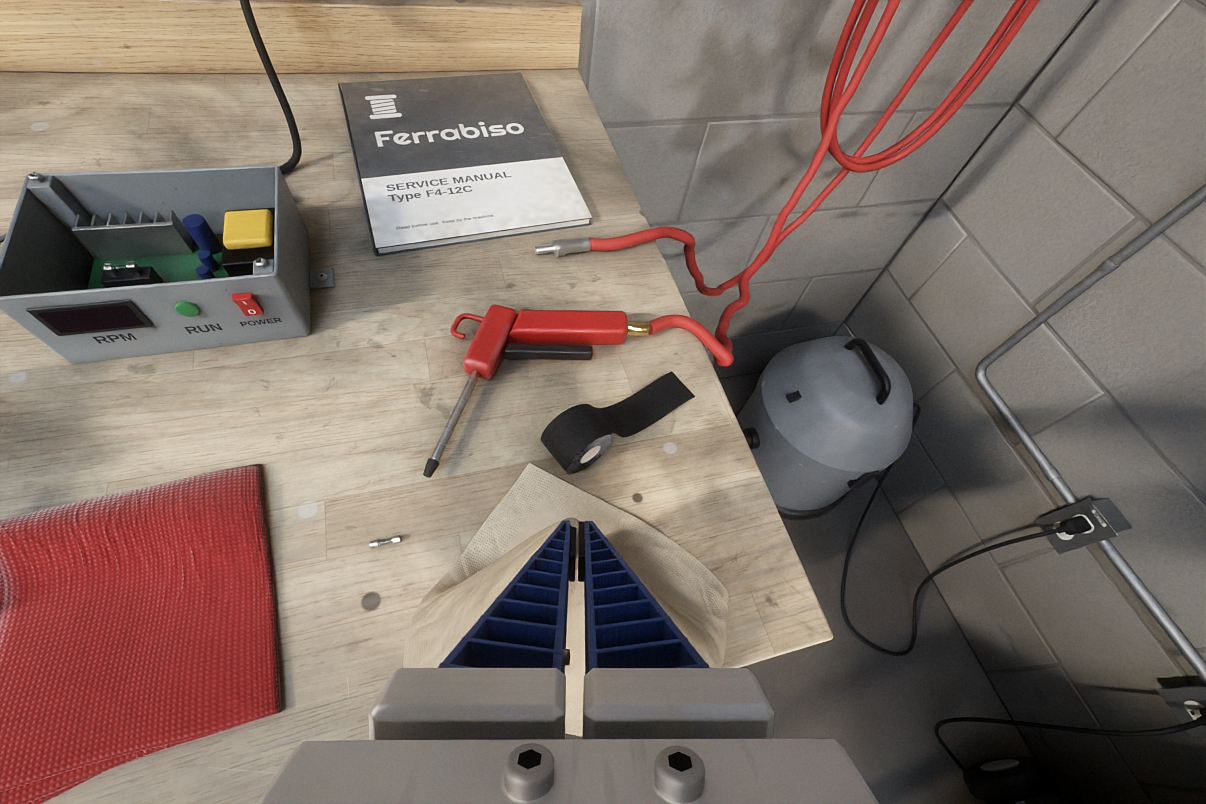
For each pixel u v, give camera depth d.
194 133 0.566
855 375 1.094
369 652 0.341
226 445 0.399
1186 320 0.824
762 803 0.063
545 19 0.656
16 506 0.363
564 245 0.523
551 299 0.506
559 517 0.398
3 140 0.529
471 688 0.083
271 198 0.474
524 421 0.438
